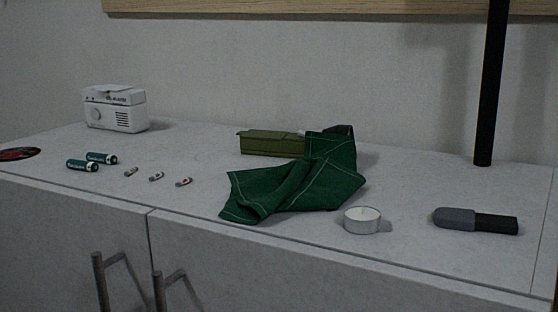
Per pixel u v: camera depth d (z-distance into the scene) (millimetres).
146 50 1015
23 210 712
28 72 1212
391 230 535
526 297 420
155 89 1035
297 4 817
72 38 1105
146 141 862
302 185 600
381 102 812
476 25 711
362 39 796
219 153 792
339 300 494
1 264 787
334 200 585
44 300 759
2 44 1227
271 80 898
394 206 591
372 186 650
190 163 751
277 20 856
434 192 627
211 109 981
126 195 641
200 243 562
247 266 539
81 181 691
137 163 756
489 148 700
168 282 567
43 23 1135
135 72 1047
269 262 522
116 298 669
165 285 563
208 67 955
